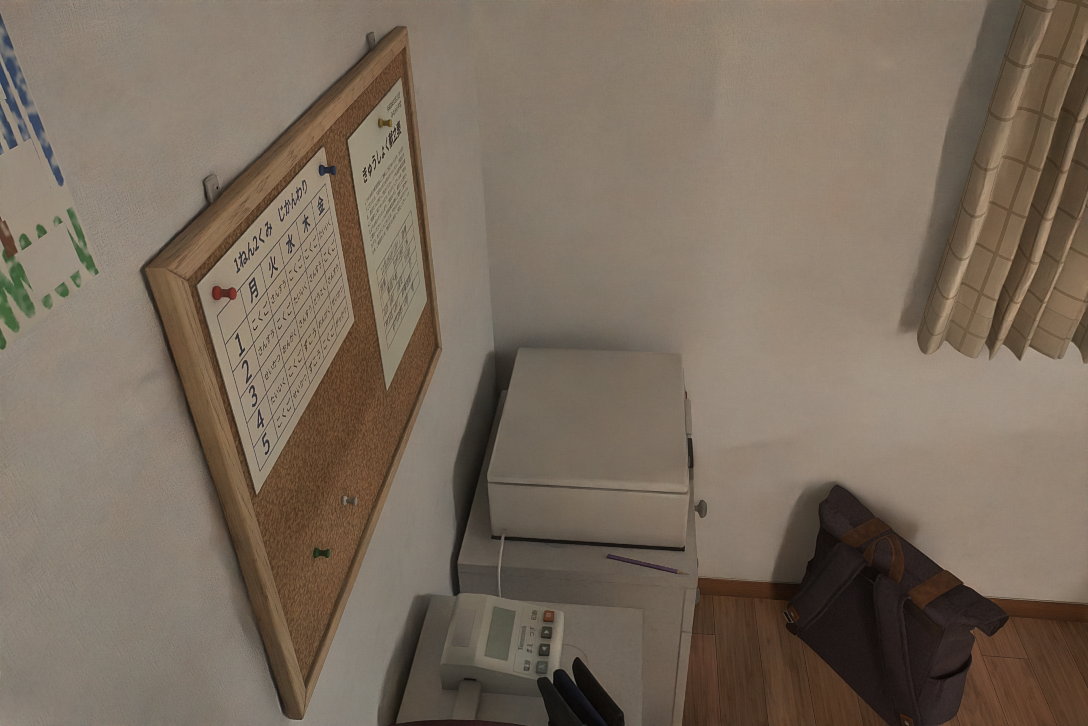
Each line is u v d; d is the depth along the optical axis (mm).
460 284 1506
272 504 718
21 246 427
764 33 1471
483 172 1667
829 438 1934
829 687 2018
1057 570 2080
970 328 1618
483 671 1143
